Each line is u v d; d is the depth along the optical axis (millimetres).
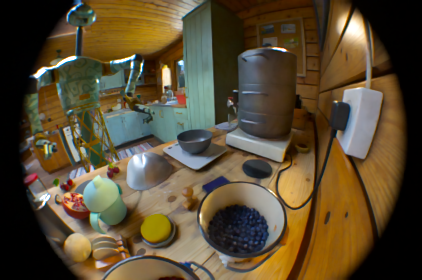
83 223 146
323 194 193
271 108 357
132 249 136
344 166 134
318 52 680
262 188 163
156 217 194
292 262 110
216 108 1068
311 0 455
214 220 162
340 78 205
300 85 924
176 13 979
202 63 979
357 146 82
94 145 574
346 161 134
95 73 397
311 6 496
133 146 2449
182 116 1466
